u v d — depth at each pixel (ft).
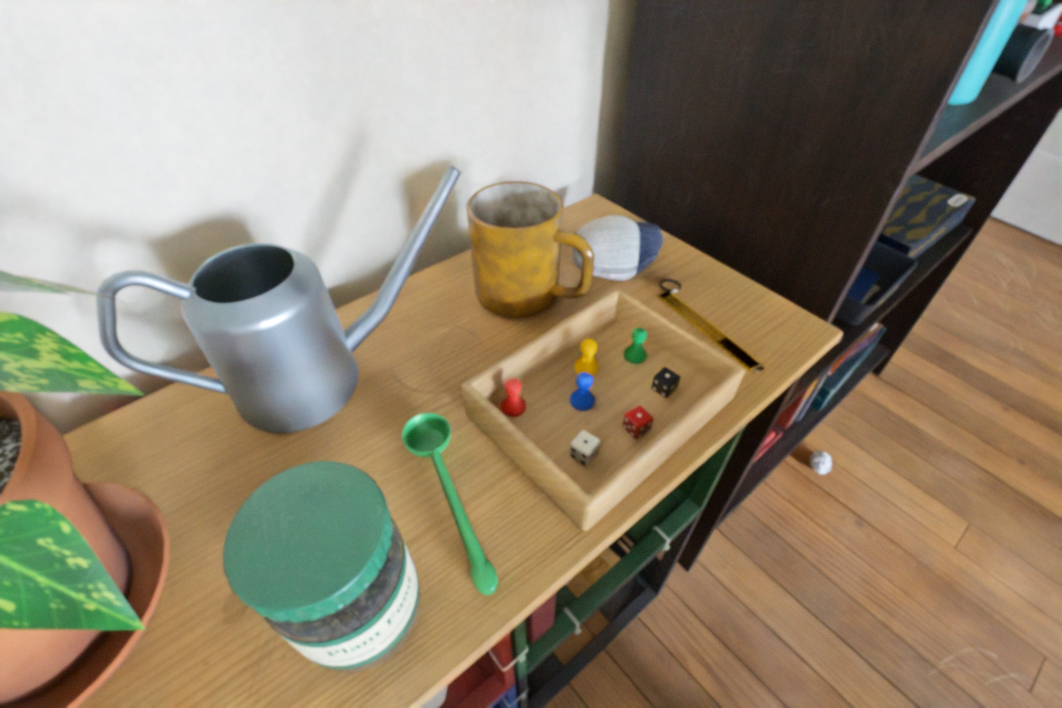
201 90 1.184
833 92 1.363
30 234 1.122
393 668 0.912
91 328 1.311
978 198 3.237
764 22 1.414
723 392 1.231
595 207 2.008
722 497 2.576
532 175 2.021
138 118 1.136
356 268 1.741
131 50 1.062
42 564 0.550
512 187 1.514
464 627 0.961
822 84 1.374
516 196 1.536
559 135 1.994
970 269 5.410
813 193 1.533
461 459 1.217
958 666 2.814
